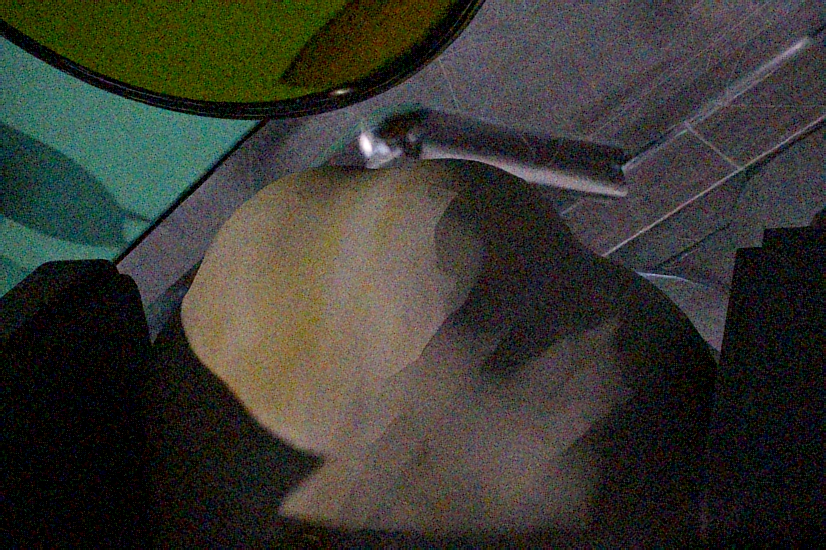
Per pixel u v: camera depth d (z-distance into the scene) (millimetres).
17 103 311
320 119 289
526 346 103
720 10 244
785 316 95
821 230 107
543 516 101
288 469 102
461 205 106
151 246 332
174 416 113
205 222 321
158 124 303
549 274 105
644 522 104
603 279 108
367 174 114
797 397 85
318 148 295
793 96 220
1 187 333
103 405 121
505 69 267
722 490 80
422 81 274
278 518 101
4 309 117
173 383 114
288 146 297
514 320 103
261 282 108
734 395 89
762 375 88
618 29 253
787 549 77
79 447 117
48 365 113
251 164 304
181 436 112
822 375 87
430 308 102
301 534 99
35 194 331
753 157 231
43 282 121
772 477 77
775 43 219
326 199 112
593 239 254
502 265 104
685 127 231
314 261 107
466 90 273
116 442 122
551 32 258
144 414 117
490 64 267
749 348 94
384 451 101
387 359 102
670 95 247
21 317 115
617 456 101
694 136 231
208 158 306
